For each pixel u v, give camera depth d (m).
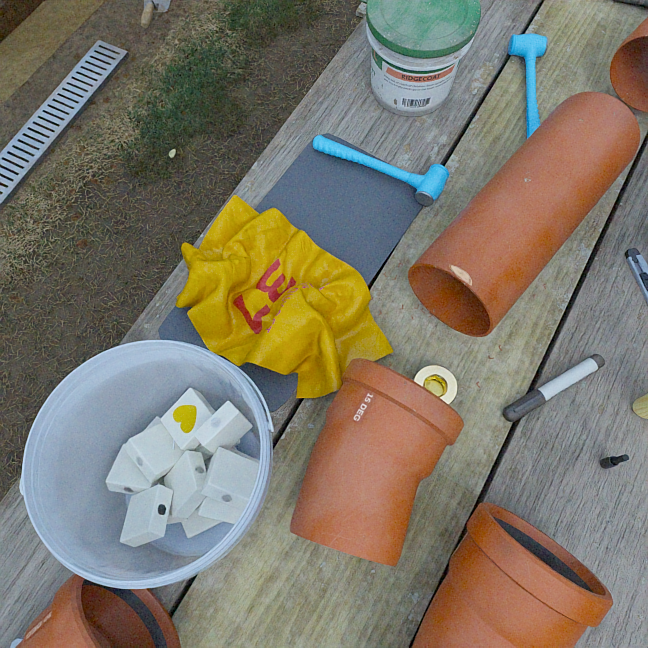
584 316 0.688
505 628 0.461
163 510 0.523
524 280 0.591
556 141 0.624
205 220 1.647
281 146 0.783
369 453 0.518
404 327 0.684
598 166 0.620
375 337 0.672
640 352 0.671
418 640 0.505
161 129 1.747
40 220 1.651
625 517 0.604
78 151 1.733
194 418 0.553
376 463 0.516
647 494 0.612
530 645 0.457
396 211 0.741
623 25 0.859
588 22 0.862
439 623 0.496
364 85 0.821
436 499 0.612
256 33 1.907
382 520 0.507
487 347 0.674
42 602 0.579
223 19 1.922
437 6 0.704
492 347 0.674
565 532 0.599
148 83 1.819
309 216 0.739
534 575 0.453
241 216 0.722
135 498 0.546
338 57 0.840
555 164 0.609
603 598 0.464
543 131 0.646
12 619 0.574
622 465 0.624
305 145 0.783
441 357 0.670
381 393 0.527
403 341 0.678
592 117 0.632
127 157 1.713
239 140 1.748
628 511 0.606
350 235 0.728
